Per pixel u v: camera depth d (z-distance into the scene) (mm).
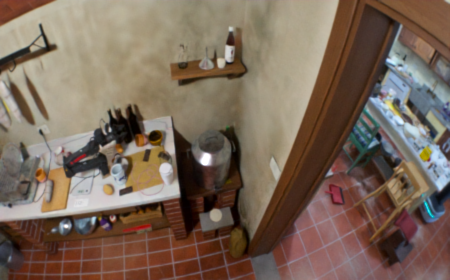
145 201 1278
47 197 1129
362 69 567
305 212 2217
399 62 3352
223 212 1921
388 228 2015
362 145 2307
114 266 1752
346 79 582
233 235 1810
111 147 1537
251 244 1767
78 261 1720
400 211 1797
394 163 2339
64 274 1603
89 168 1234
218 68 1306
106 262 1765
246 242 1773
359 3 421
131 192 1292
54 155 1452
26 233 1306
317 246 1955
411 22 287
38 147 1402
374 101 2267
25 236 1337
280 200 1121
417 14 258
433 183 1454
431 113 2437
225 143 1585
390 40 488
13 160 1134
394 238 1666
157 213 1762
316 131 742
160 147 1554
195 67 1305
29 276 1482
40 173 1274
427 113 2534
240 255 1854
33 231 1407
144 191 1311
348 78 581
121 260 1801
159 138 1604
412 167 1678
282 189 1065
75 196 1237
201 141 1538
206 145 1515
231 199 1978
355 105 688
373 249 1869
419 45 2558
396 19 325
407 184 2219
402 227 1582
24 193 1054
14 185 1103
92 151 1168
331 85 613
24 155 1395
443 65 2152
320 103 673
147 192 1308
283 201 1098
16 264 1435
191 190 1703
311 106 730
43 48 920
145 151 1502
